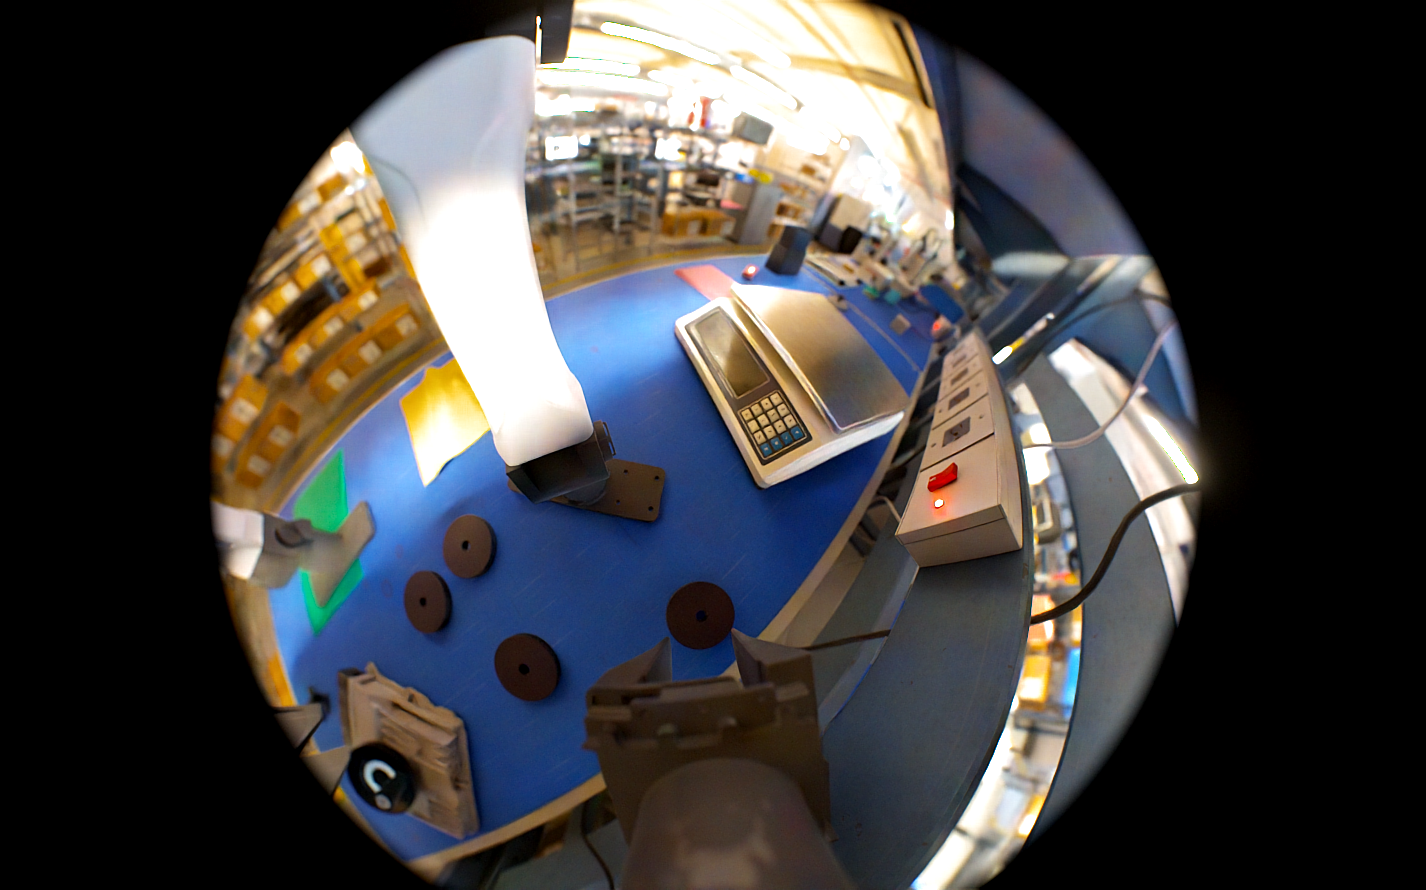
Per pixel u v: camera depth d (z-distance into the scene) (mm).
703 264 594
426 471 243
